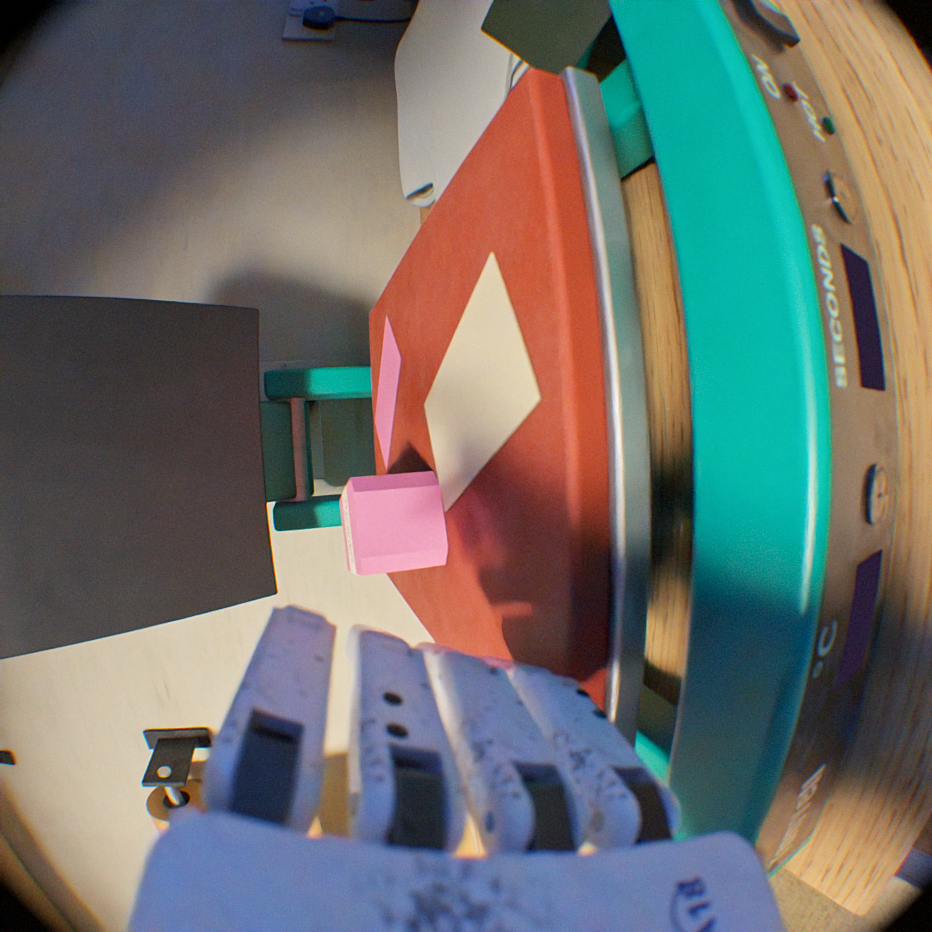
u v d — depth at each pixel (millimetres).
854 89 80
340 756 562
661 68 87
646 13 83
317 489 545
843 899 83
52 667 412
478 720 73
